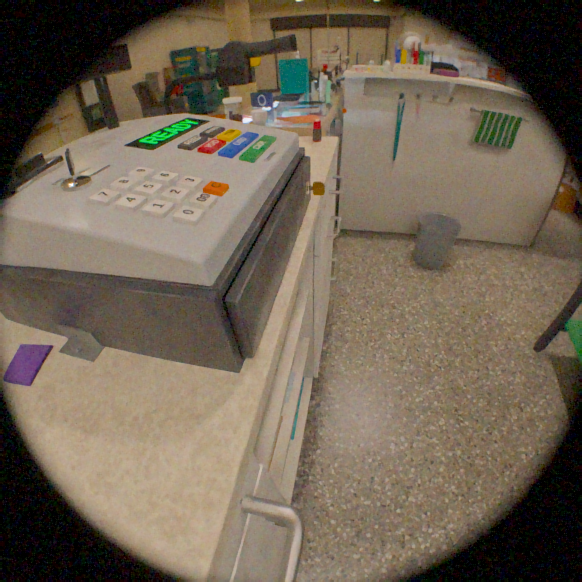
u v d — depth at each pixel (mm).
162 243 192
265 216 292
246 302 227
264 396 261
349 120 1661
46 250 215
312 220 485
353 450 1014
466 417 1066
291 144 406
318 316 866
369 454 999
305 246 426
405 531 796
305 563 750
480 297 1571
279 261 326
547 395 1083
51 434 219
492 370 1214
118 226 199
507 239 1954
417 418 1086
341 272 1810
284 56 10190
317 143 869
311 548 784
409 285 1682
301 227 468
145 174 255
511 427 1008
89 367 276
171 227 207
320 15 8815
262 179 296
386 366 1277
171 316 219
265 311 288
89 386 259
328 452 1015
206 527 172
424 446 1001
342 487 920
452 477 906
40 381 263
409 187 1874
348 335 1424
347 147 1780
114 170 264
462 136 1566
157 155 303
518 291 1588
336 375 1258
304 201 456
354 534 807
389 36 8966
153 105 5170
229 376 264
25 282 241
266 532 356
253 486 267
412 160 1744
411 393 1169
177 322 223
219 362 257
